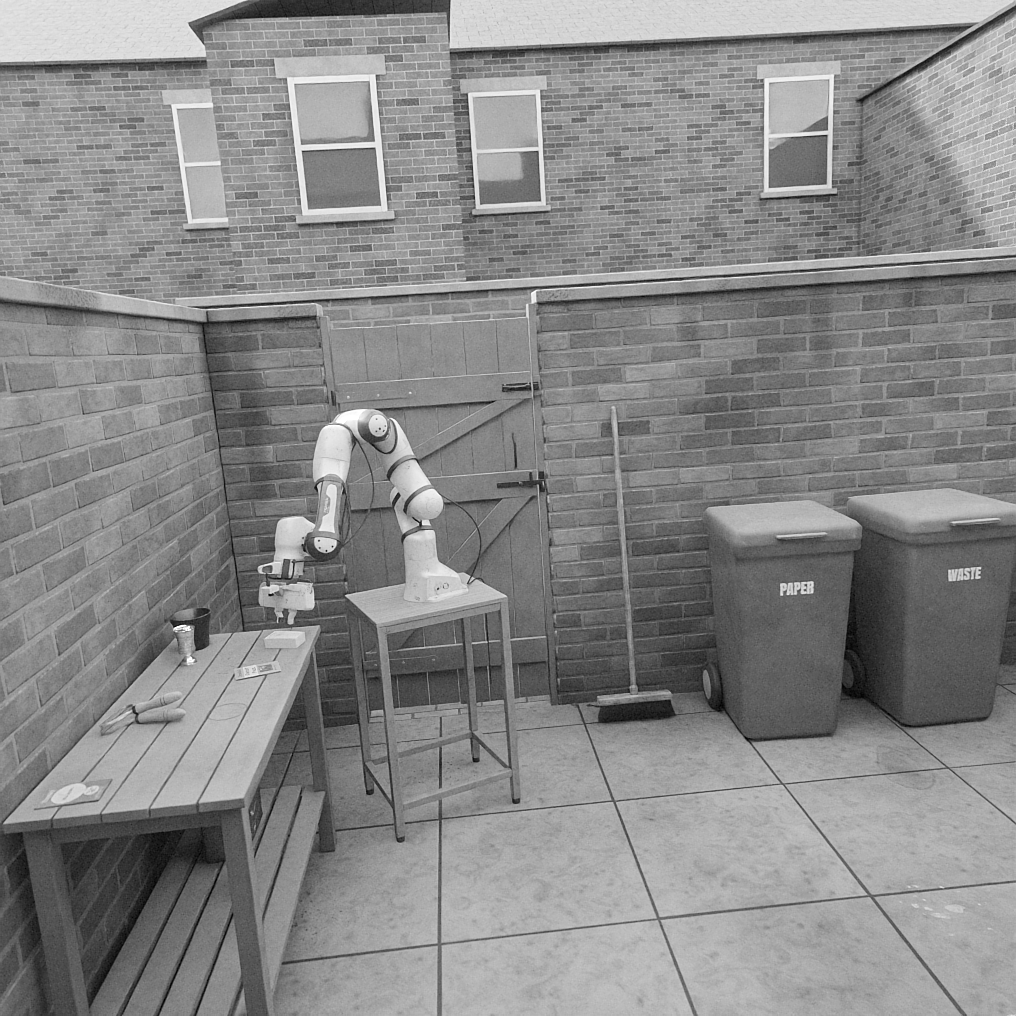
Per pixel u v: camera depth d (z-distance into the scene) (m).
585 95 11.123
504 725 3.542
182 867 2.335
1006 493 3.694
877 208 11.247
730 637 3.280
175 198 10.945
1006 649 3.837
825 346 3.501
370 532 3.491
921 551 3.081
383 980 2.163
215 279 11.173
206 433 3.216
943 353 3.547
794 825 2.709
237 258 7.936
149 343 2.667
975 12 11.584
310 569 3.497
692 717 3.502
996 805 2.757
